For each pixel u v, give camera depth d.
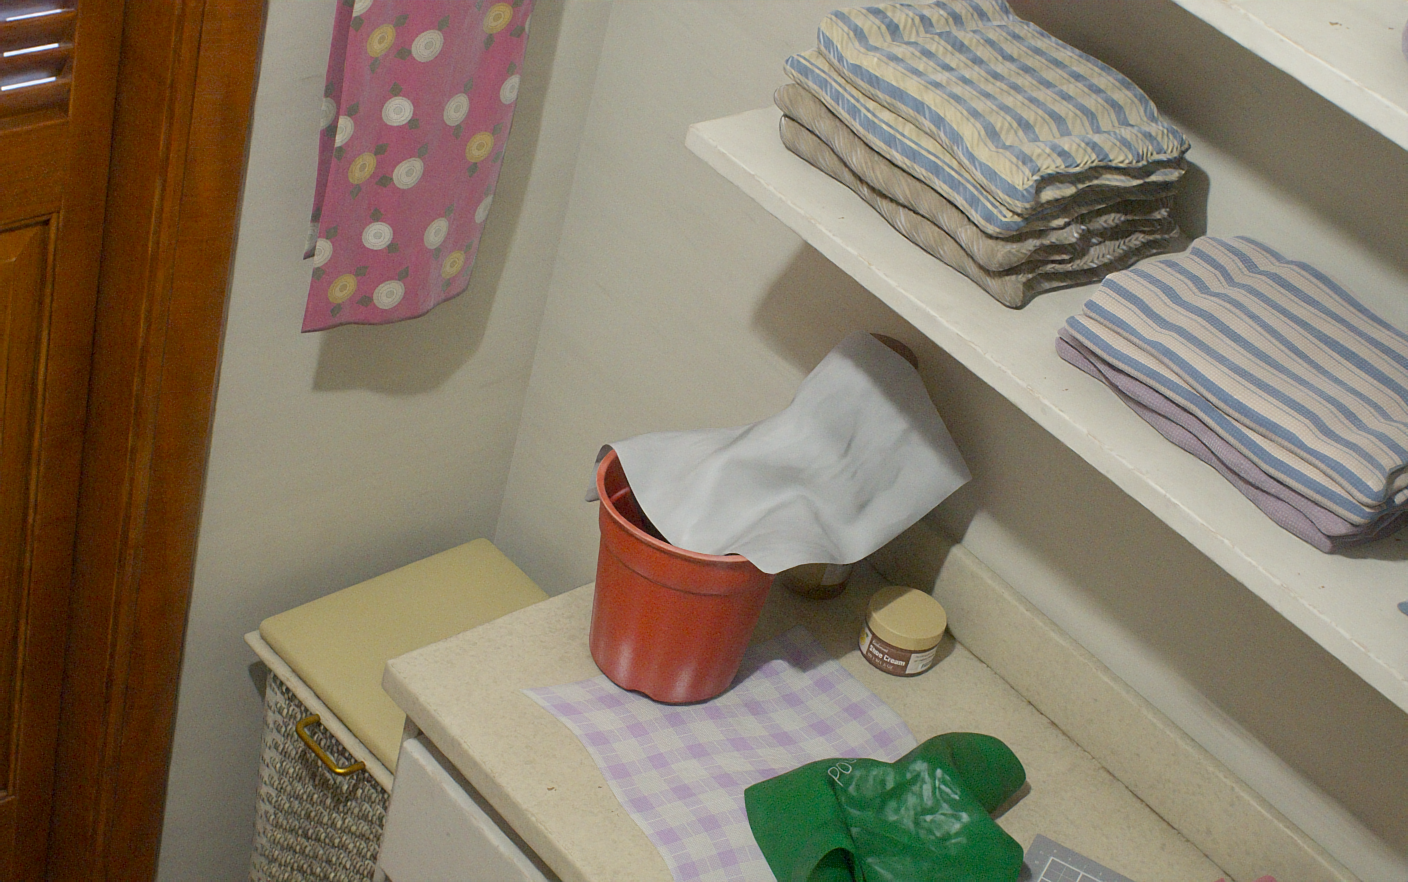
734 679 1.983
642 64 2.218
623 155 2.270
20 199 1.987
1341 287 1.656
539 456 2.491
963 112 1.653
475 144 2.090
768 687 1.984
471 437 2.461
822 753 1.936
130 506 2.181
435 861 1.945
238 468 2.256
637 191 2.269
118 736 2.347
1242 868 1.910
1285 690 1.853
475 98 2.062
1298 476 1.499
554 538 2.508
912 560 2.099
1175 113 1.791
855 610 2.088
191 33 1.908
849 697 1.996
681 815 1.847
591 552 2.467
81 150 1.999
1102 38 1.823
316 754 2.242
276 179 2.076
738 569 1.851
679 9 2.162
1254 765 1.894
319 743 2.308
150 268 2.038
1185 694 1.928
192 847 2.550
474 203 2.132
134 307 2.070
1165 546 1.905
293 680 2.306
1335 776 1.838
